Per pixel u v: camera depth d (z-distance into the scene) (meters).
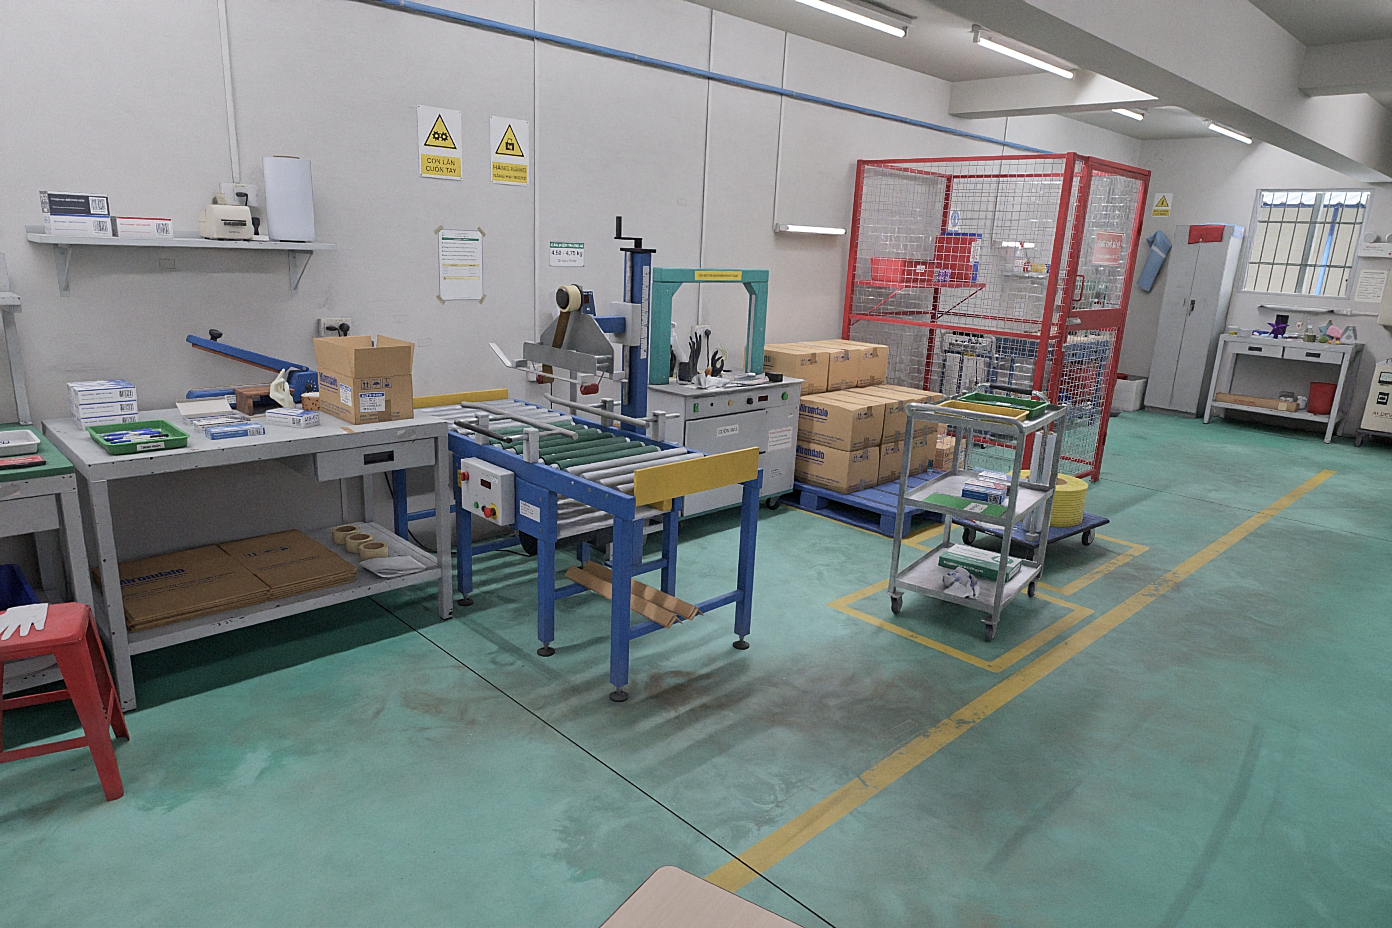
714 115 4.716
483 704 2.775
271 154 3.240
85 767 2.367
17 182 2.750
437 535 3.280
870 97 5.608
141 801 2.241
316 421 3.002
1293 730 2.849
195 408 2.996
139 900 1.918
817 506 4.898
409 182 3.626
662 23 4.346
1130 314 9.055
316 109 3.315
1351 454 7.163
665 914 0.974
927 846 2.212
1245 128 4.894
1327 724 2.897
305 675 2.901
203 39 3.013
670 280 4.239
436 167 3.690
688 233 4.769
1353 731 2.861
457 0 3.602
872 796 2.403
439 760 2.473
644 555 4.140
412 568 3.242
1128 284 5.552
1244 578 4.211
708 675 3.028
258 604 2.904
